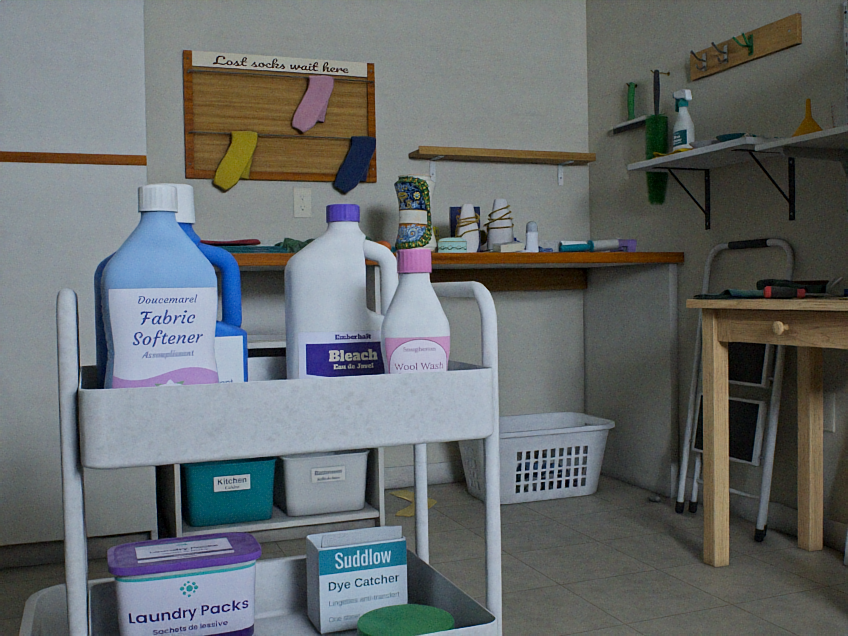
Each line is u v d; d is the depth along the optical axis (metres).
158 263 0.878
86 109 2.539
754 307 2.228
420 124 3.536
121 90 2.572
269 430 0.867
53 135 2.509
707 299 2.410
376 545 1.139
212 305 0.911
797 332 2.147
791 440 2.745
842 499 2.560
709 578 2.354
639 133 3.455
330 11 3.397
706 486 2.468
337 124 3.402
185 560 1.027
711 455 2.445
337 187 3.373
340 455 2.845
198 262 0.902
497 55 3.648
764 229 2.831
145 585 1.005
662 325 3.287
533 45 3.706
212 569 1.030
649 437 3.383
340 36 3.413
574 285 3.751
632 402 3.483
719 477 2.441
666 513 3.042
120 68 2.569
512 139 3.680
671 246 3.288
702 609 2.129
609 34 3.629
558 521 2.970
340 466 2.851
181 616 1.020
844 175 2.487
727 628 2.005
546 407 3.761
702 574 2.388
